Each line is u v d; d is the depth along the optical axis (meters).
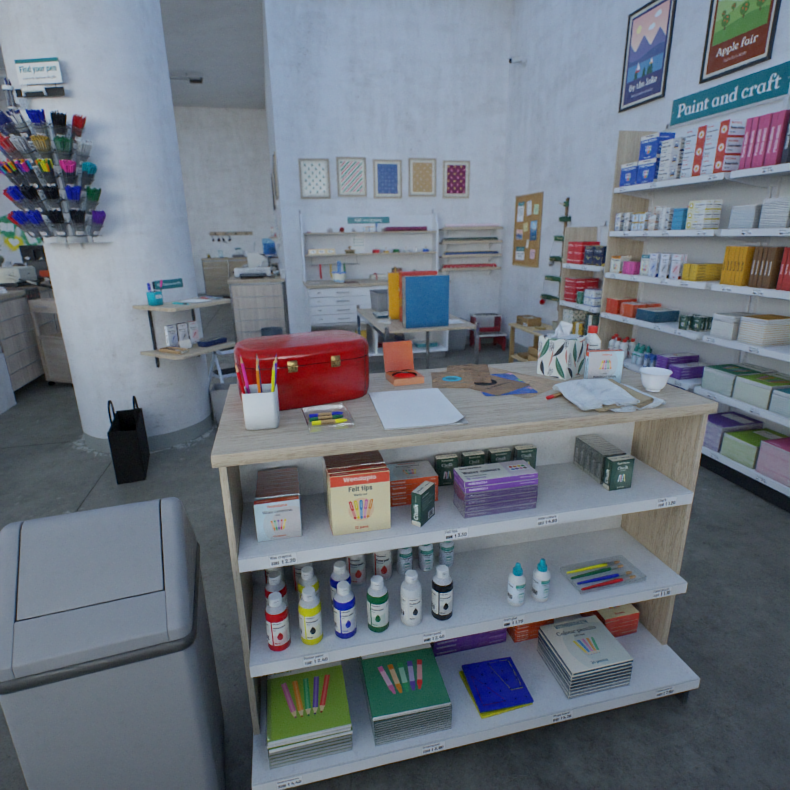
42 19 2.703
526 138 5.543
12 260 11.274
